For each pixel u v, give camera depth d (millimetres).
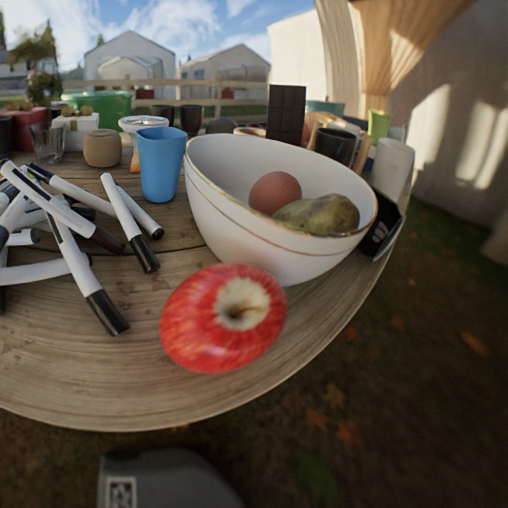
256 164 227
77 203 235
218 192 114
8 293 86
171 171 220
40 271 103
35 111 455
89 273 103
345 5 618
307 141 384
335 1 628
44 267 107
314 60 1735
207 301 51
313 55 1739
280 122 246
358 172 120
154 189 225
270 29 2602
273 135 254
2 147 358
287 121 238
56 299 93
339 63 690
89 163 352
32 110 478
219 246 115
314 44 1681
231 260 102
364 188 54
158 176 218
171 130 266
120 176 318
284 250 62
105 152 334
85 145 348
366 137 112
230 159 255
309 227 68
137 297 100
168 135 269
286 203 115
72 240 129
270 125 255
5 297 78
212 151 262
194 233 169
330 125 219
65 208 145
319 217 64
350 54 682
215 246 122
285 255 60
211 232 125
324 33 656
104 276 121
